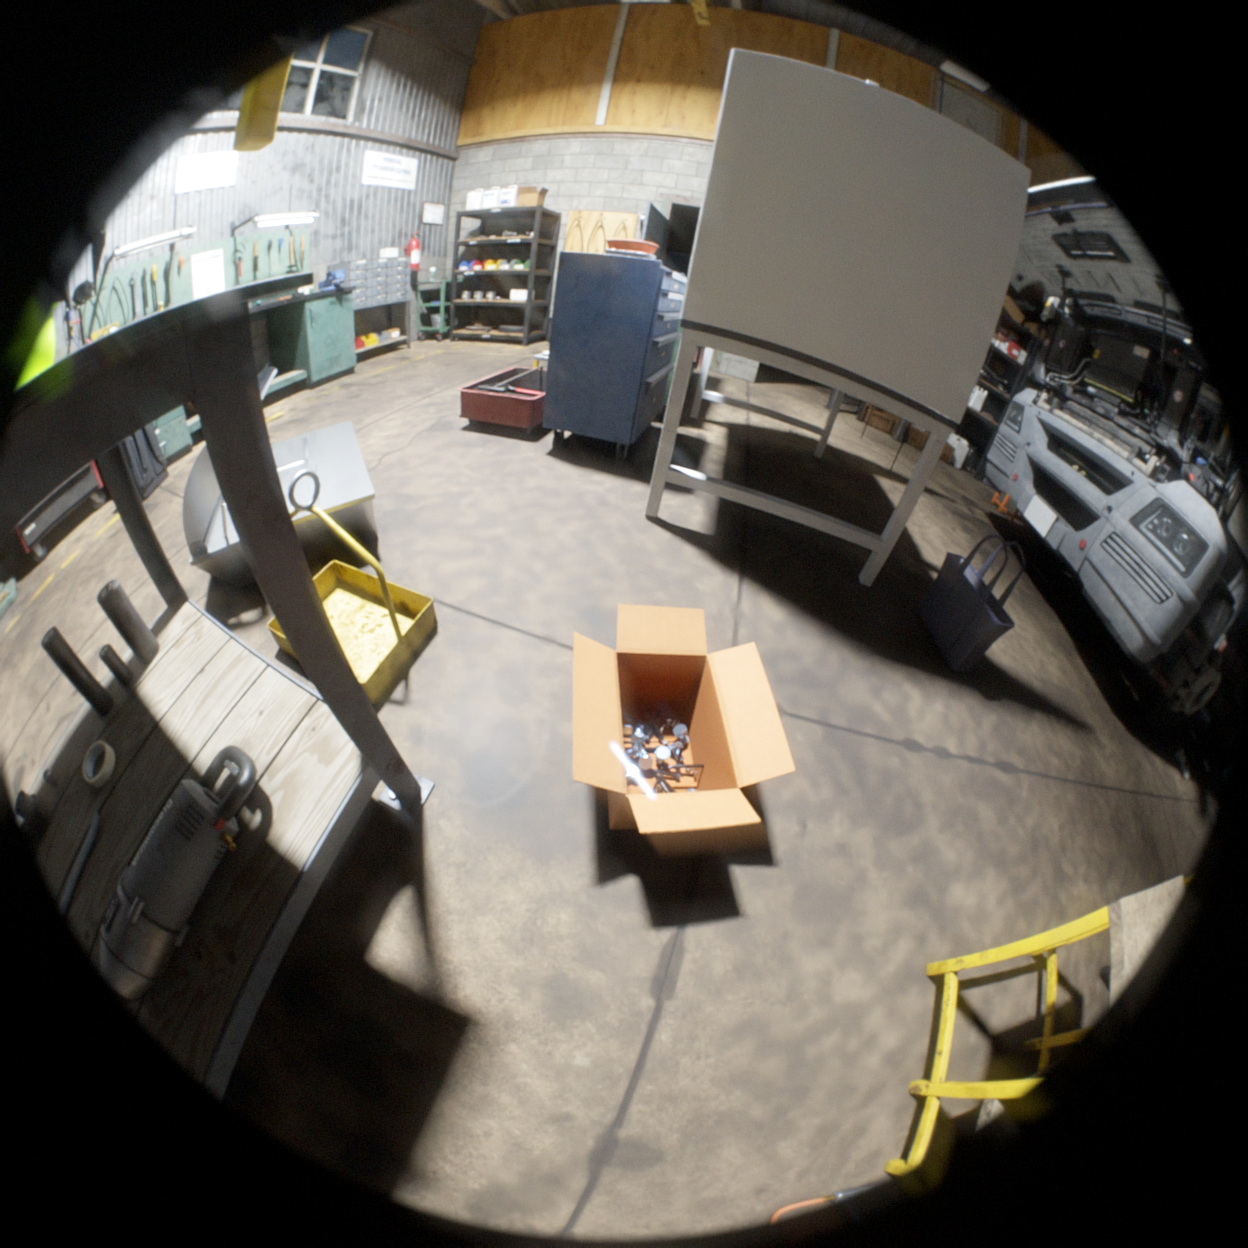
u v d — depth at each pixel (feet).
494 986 1.579
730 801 1.955
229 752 1.389
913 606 4.806
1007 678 4.012
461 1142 0.738
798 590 4.598
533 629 3.610
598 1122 0.986
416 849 2.103
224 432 0.667
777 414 8.042
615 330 4.748
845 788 2.797
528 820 2.405
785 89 1.480
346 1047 1.021
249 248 5.293
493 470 5.662
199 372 0.522
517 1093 1.082
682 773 2.799
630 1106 1.084
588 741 2.062
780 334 3.300
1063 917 1.549
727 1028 1.486
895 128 1.387
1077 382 4.544
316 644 1.264
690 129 7.896
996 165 1.117
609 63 6.052
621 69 6.271
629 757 2.793
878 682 3.691
